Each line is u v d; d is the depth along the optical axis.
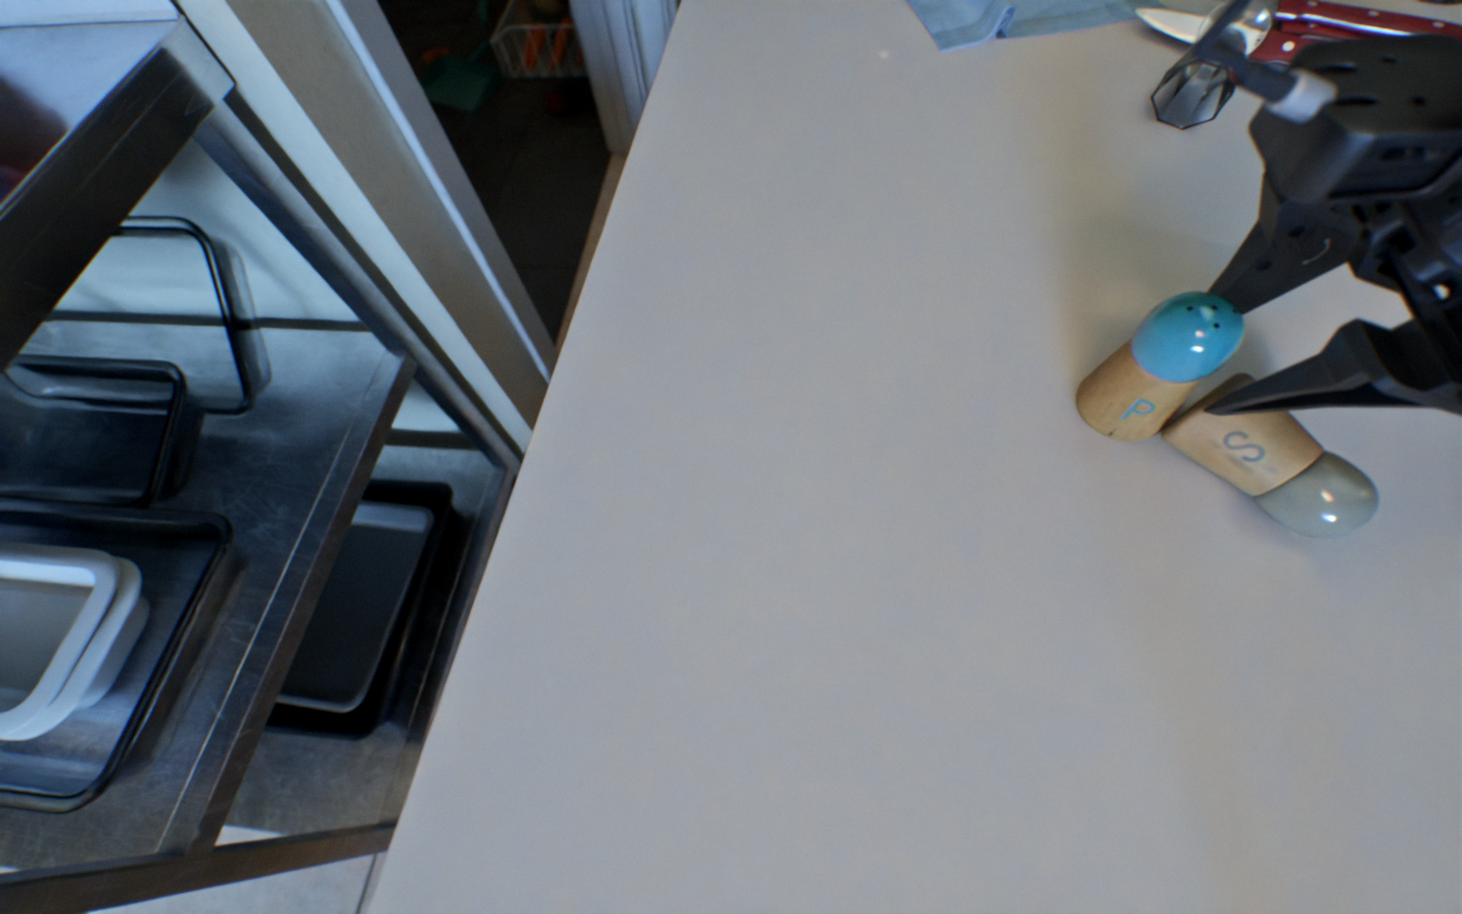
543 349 1.070
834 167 0.472
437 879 0.271
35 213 0.398
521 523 0.349
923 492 0.339
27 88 0.446
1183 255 0.404
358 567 1.020
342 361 0.791
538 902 0.264
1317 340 0.366
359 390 0.766
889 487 0.342
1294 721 0.275
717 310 0.413
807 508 0.340
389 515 1.028
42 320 0.406
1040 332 0.384
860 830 0.267
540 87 1.967
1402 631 0.288
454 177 0.769
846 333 0.395
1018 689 0.289
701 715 0.294
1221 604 0.300
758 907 0.257
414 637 0.950
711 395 0.381
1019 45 0.527
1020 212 0.434
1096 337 0.379
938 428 0.357
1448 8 0.507
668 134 0.507
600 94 1.623
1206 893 0.249
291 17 0.533
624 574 0.330
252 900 0.969
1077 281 0.401
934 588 0.314
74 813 0.560
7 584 0.635
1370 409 0.343
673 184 0.477
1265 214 0.272
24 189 0.392
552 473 0.363
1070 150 0.460
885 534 0.329
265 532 0.681
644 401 0.382
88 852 0.544
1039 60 0.515
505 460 1.081
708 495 0.348
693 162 0.488
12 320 0.390
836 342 0.392
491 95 1.961
